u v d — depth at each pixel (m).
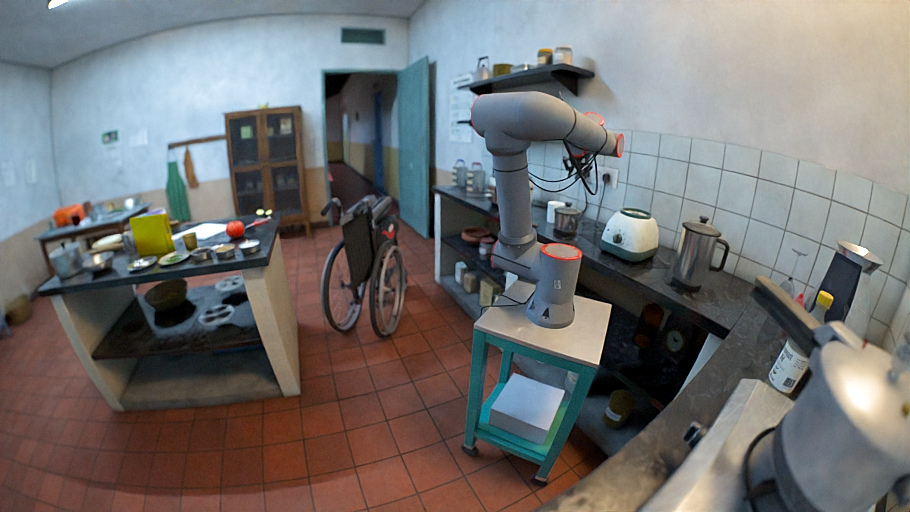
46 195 1.696
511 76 1.563
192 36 2.405
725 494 0.159
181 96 2.606
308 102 3.357
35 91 1.174
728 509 0.140
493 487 0.910
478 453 1.069
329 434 1.122
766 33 0.512
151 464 0.696
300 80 3.221
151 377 1.105
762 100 0.619
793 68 0.468
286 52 3.023
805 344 0.186
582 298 0.945
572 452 1.027
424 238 3.578
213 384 1.196
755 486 0.134
